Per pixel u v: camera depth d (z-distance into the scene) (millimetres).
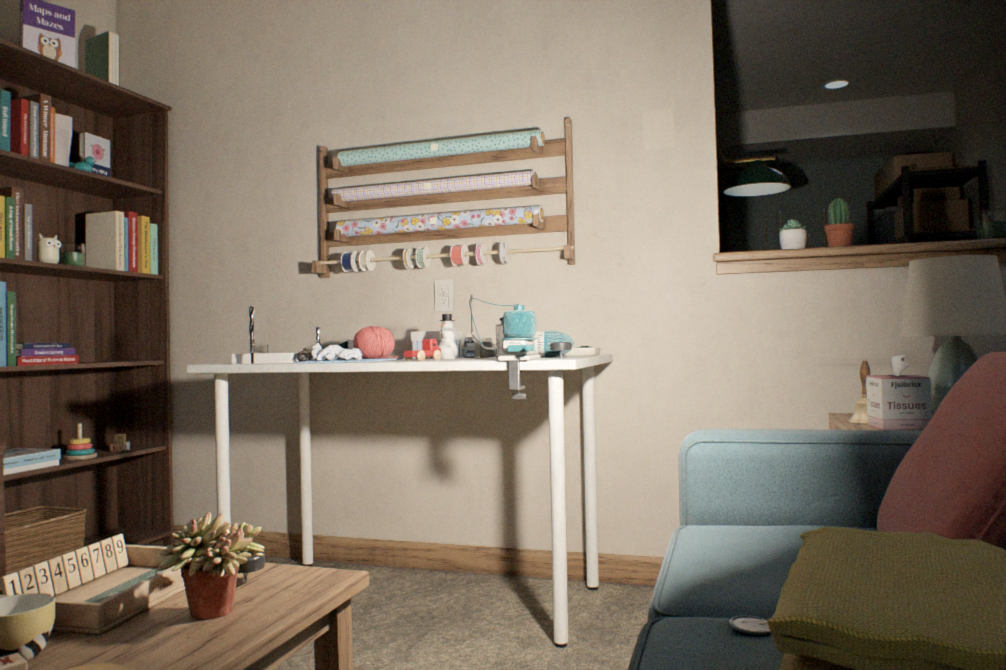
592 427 2362
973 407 1144
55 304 2746
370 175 2713
